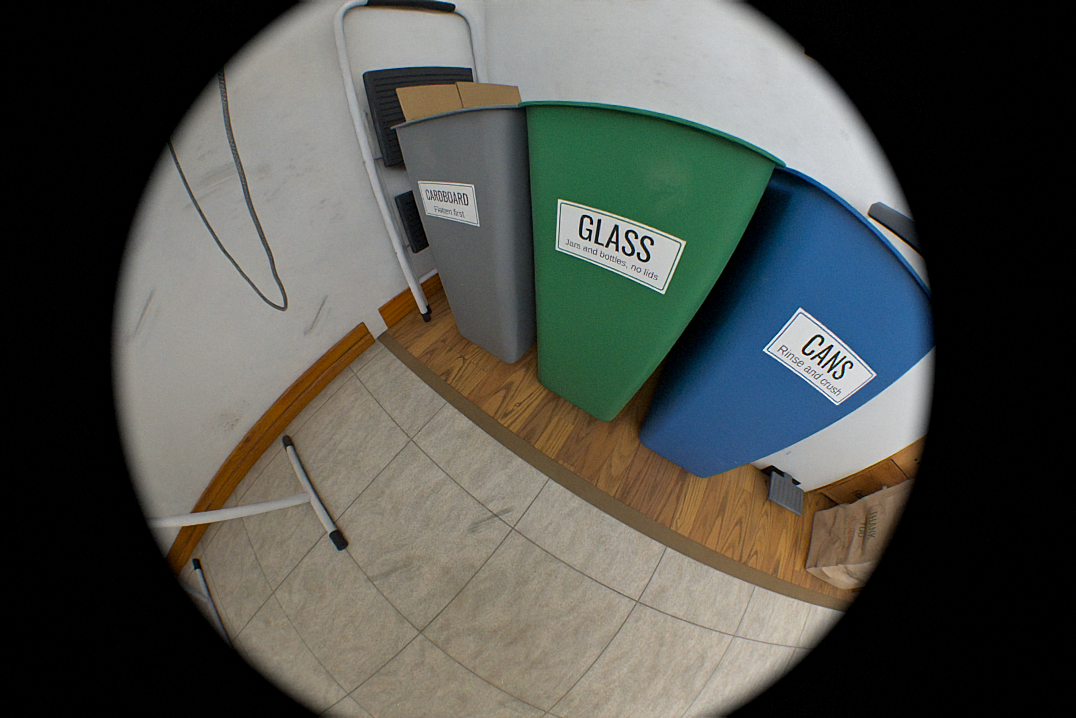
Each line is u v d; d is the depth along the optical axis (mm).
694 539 363
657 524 396
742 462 323
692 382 317
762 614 194
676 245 206
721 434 323
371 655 204
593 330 371
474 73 457
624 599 308
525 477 480
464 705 157
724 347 244
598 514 425
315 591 269
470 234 388
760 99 193
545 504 444
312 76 188
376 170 418
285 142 243
